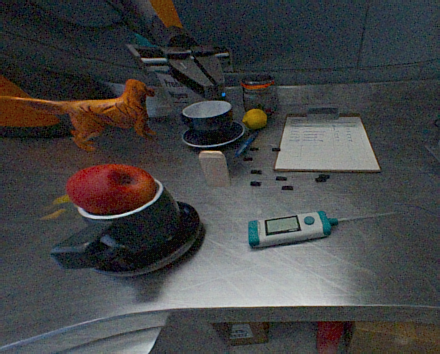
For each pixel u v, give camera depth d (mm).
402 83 740
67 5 689
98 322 272
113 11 676
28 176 474
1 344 272
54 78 770
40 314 284
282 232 322
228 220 372
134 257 313
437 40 694
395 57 710
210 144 555
